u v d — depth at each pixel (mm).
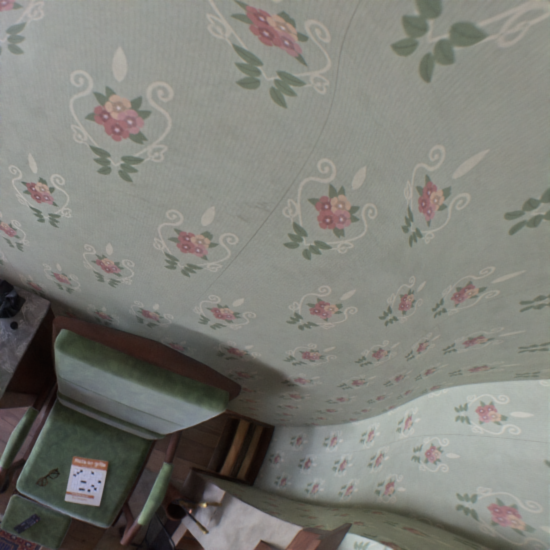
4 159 352
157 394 558
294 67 69
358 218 134
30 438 1422
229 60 109
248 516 537
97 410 901
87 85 195
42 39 155
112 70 170
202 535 694
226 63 114
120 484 923
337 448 543
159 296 520
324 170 134
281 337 405
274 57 76
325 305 265
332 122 85
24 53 176
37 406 910
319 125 101
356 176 103
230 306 417
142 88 176
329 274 222
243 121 155
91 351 588
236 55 101
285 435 1053
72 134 263
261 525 431
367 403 351
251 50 86
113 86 186
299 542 157
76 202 378
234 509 648
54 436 1037
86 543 1093
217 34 91
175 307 528
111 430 1033
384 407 264
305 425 890
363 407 385
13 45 167
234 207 244
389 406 228
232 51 99
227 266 335
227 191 232
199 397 521
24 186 396
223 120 166
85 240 466
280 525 340
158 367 566
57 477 955
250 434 1194
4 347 813
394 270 111
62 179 344
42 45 162
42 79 203
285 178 174
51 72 192
